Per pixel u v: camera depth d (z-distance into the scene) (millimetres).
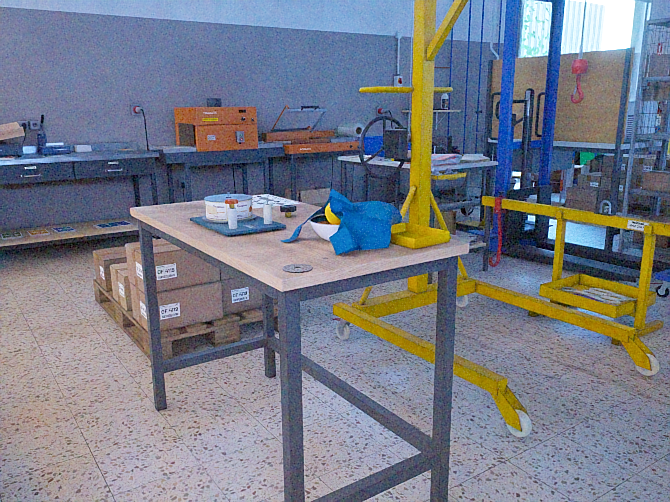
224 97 6051
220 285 3042
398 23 7098
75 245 5385
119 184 5634
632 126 4529
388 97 7233
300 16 6352
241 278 1537
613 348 3013
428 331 3260
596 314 3496
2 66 4918
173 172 5906
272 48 6243
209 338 3113
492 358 2907
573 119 4937
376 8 6879
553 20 4754
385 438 2221
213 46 5883
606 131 4714
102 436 2258
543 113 4922
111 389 2631
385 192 7506
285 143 5877
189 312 2976
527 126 4749
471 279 3478
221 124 5357
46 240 4797
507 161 4656
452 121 7917
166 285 2893
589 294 3400
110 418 2387
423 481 1967
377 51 7006
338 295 3892
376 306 3066
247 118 5486
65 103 5237
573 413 2388
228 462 2083
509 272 4379
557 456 2100
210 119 5287
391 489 1928
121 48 5407
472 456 2103
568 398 2509
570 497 1882
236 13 5948
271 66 6277
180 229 1855
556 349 3006
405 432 1906
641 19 9951
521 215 4927
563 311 3002
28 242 4725
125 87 5492
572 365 2822
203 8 5753
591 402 2474
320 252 1546
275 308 3226
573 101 2324
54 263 4770
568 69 4910
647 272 3061
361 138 3074
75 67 5225
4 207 5130
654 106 4880
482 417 2363
